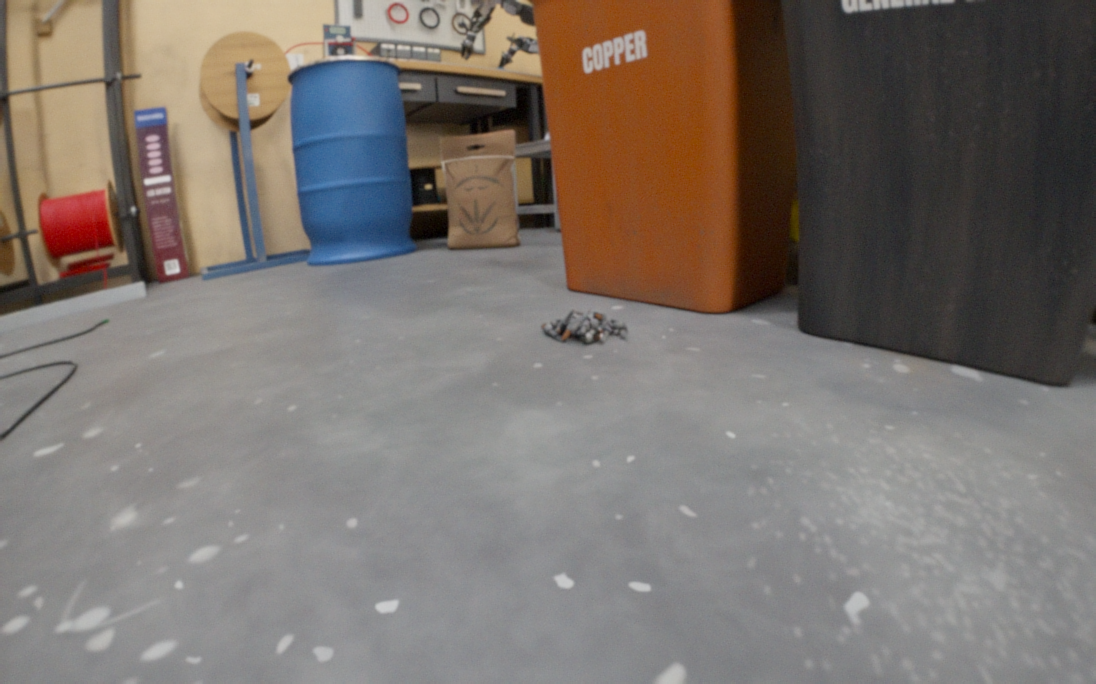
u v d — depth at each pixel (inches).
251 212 68.42
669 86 22.13
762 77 21.96
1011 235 12.67
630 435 12.99
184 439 13.72
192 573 7.90
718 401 14.64
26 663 4.98
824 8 14.96
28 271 53.75
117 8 59.42
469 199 65.84
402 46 91.44
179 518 9.62
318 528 9.55
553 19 26.20
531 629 6.96
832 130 16.74
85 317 44.47
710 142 21.60
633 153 25.34
